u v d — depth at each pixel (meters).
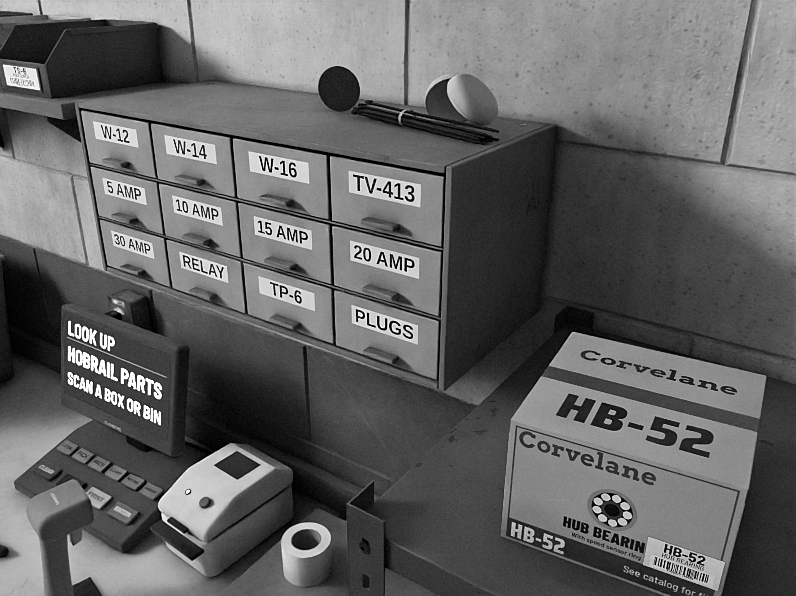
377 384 1.171
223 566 1.162
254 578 1.075
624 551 0.526
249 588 1.058
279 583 1.067
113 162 0.937
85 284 1.571
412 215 0.714
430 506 0.608
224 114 0.886
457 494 0.622
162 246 0.961
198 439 1.480
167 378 1.214
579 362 0.608
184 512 1.148
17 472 1.395
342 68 0.903
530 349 0.981
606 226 0.861
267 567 1.095
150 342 1.224
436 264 0.718
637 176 0.820
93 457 1.354
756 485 0.636
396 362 0.794
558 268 0.915
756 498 0.621
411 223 0.718
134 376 1.258
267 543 1.231
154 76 1.171
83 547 1.219
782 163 0.733
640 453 0.496
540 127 0.833
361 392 1.198
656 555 0.514
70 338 1.337
